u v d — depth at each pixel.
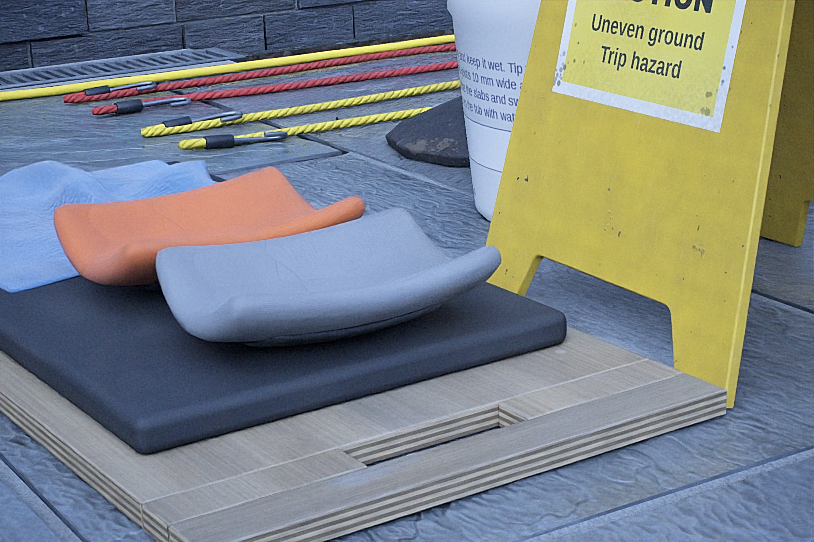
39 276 1.271
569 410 1.049
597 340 1.174
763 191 1.074
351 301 1.044
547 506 0.962
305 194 1.683
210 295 1.100
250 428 1.039
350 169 1.779
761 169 1.070
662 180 1.148
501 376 1.111
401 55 2.440
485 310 1.167
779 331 1.238
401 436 1.031
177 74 2.318
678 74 1.139
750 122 1.078
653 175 1.156
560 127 1.248
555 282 1.369
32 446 1.072
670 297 1.135
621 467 1.013
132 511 0.952
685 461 1.017
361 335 1.125
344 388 1.067
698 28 1.124
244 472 0.974
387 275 1.152
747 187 1.078
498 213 1.310
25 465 1.043
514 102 1.464
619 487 0.984
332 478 0.962
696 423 1.074
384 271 1.157
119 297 1.224
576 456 1.014
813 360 1.177
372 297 1.051
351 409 1.064
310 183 1.726
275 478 0.964
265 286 1.127
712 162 1.107
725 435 1.053
